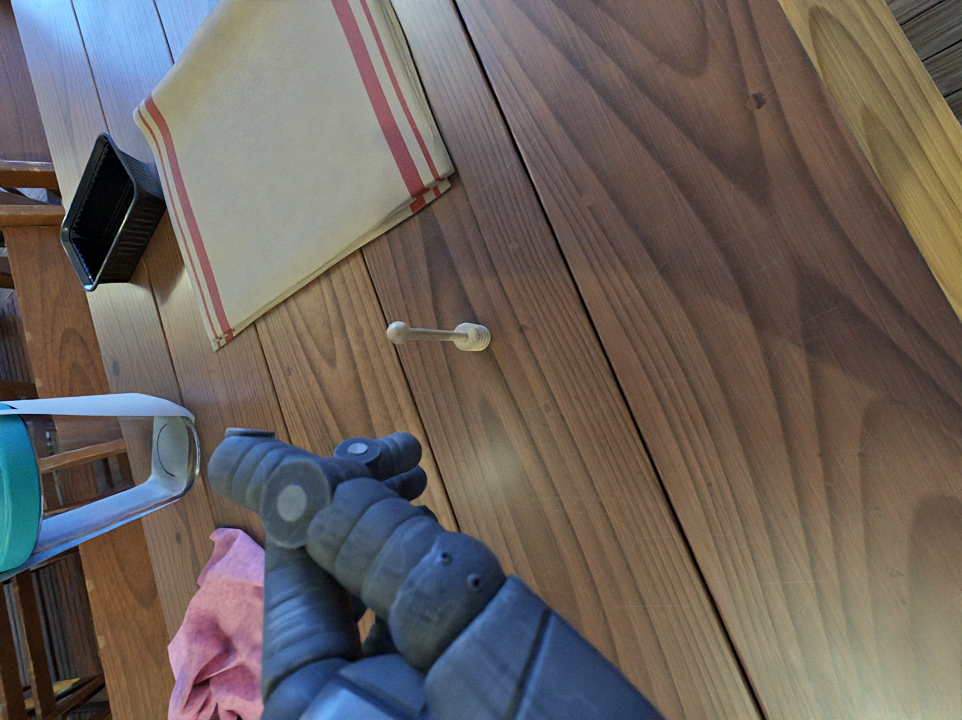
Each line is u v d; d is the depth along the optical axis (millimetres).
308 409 378
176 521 481
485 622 59
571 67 261
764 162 218
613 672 60
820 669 215
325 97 347
